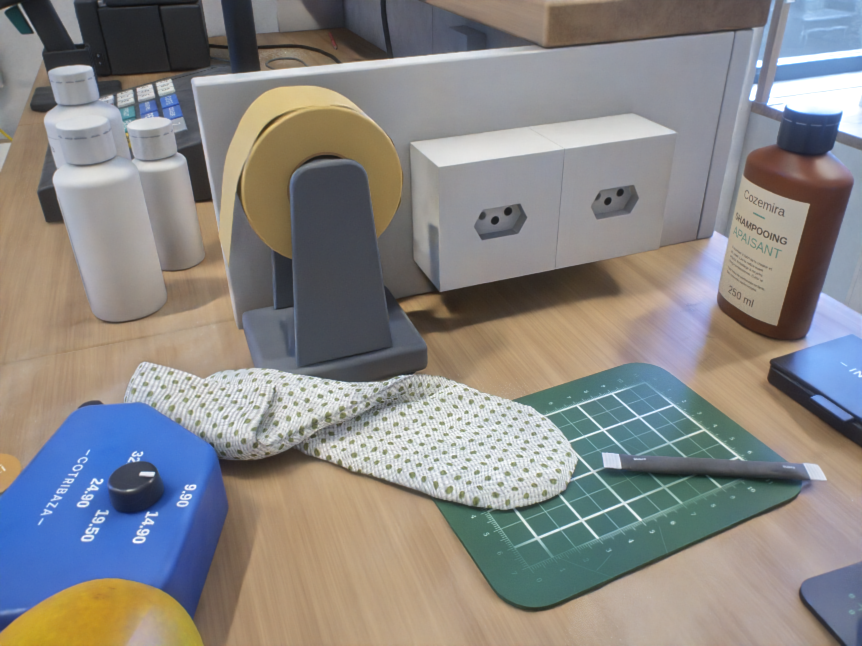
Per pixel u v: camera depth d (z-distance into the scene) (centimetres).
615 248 53.1
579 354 48.4
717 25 53.3
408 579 33.1
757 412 42.9
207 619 31.5
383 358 44.7
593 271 58.5
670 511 35.9
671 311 52.9
